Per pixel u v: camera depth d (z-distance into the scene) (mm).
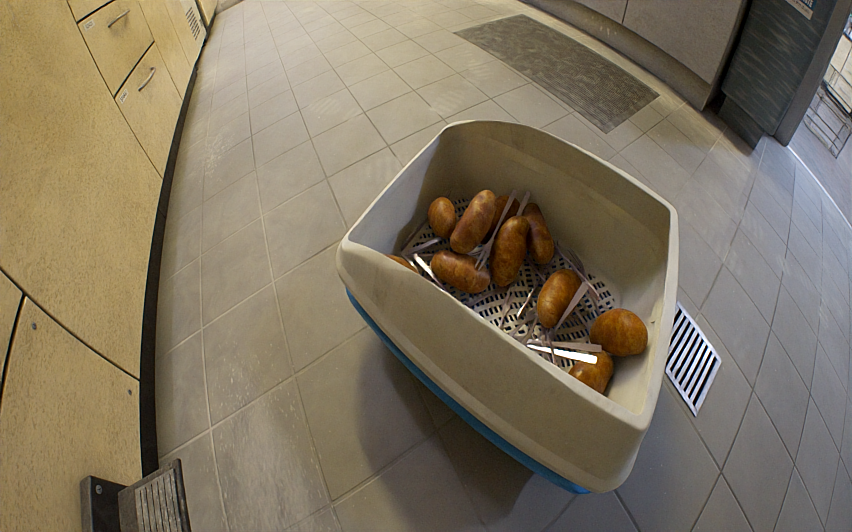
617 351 347
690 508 307
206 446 418
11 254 154
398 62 1097
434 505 375
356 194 711
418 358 329
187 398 462
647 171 701
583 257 499
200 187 799
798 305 428
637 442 207
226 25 2024
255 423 443
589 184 439
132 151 533
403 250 538
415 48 1163
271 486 390
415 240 548
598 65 1036
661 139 779
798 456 266
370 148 805
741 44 649
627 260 439
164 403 454
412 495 384
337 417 448
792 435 293
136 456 298
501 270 459
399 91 966
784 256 510
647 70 1051
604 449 225
